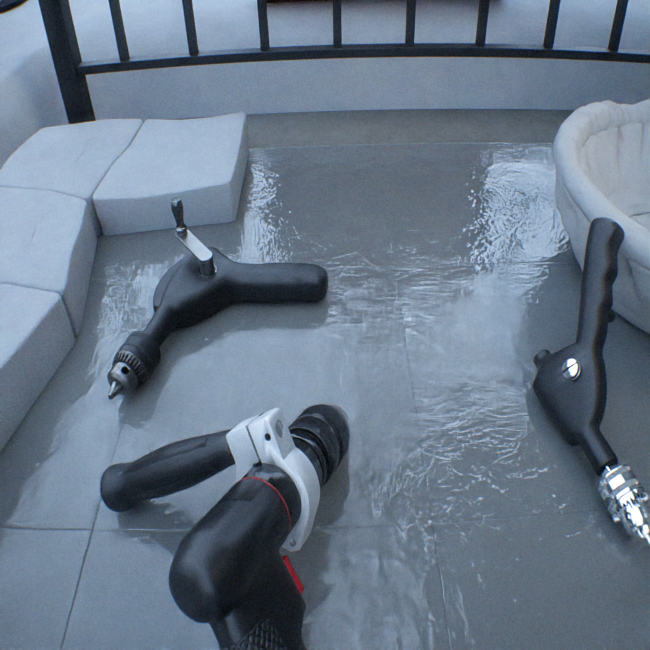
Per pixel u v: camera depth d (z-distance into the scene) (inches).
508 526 14.90
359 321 20.89
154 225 25.24
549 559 14.17
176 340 20.32
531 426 17.29
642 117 24.13
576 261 23.37
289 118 34.21
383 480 16.05
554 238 24.60
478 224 25.43
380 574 14.06
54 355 18.95
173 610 13.41
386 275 22.83
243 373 19.12
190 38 28.85
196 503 15.58
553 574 13.87
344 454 15.49
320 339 20.24
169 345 20.14
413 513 15.28
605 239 16.67
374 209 26.44
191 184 24.77
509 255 23.71
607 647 12.48
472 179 28.42
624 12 28.41
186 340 20.31
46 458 16.63
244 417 17.77
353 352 19.75
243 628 9.95
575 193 19.14
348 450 16.82
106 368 19.36
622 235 16.77
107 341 20.34
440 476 16.10
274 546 11.25
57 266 20.11
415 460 16.52
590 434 15.62
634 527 13.78
